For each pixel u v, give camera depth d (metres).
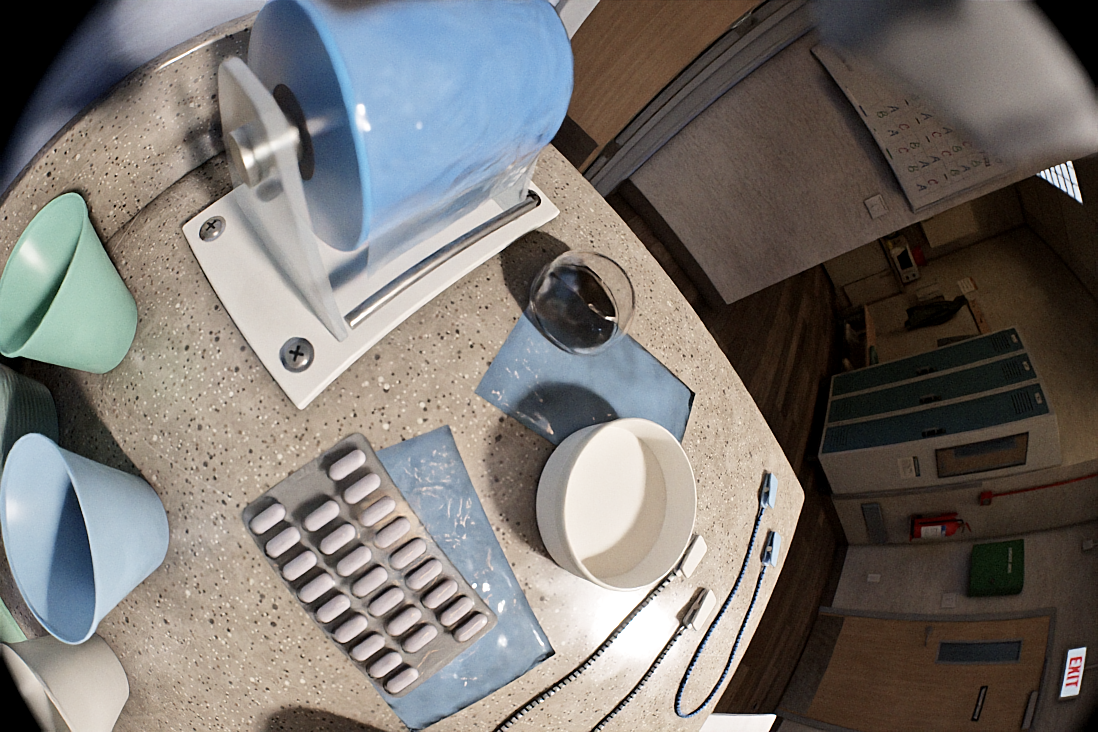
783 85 0.855
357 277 0.159
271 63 0.055
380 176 0.082
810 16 0.489
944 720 0.674
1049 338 0.925
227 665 0.090
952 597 1.249
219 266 0.118
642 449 0.234
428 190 0.107
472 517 0.177
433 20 0.060
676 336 0.282
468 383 0.189
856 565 2.162
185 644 0.080
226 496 0.115
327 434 0.147
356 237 0.104
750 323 2.096
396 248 0.172
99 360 0.067
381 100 0.064
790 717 1.577
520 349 0.208
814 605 2.105
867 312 2.804
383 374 0.167
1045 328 0.979
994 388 1.092
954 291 2.146
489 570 0.175
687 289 1.798
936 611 1.300
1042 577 0.625
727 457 0.289
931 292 2.365
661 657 0.216
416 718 0.134
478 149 0.107
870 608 1.787
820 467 2.126
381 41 0.053
